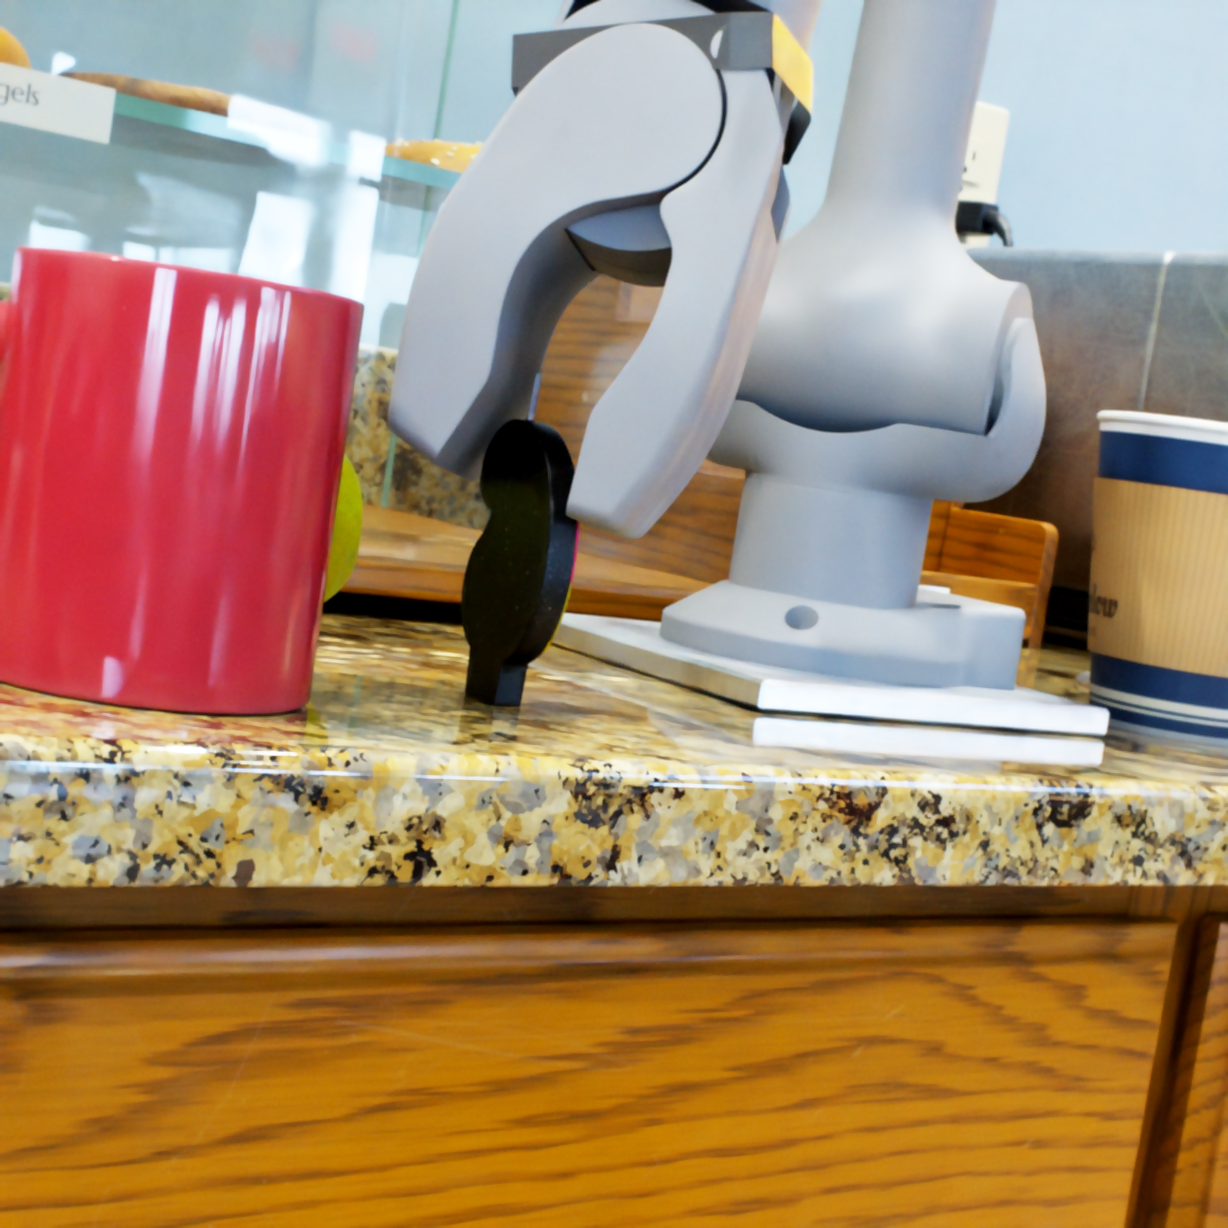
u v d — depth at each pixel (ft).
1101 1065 2.141
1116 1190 2.187
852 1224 1.970
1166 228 5.046
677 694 2.170
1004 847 1.910
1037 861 1.938
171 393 1.531
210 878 1.457
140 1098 1.527
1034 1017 2.071
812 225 2.397
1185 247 5.095
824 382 2.330
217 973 1.564
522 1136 1.732
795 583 2.342
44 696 1.548
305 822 1.493
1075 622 3.777
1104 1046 2.139
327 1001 1.605
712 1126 1.850
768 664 2.284
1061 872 1.960
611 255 1.808
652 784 1.667
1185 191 5.064
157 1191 1.547
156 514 1.538
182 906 1.596
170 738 1.453
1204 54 5.028
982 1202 2.070
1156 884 2.045
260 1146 1.591
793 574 2.342
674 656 2.257
